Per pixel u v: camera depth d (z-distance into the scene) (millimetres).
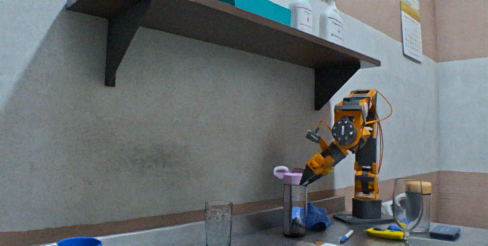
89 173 778
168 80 926
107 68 797
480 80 2220
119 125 831
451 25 2364
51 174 721
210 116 1019
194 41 986
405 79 1994
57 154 731
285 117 1245
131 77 855
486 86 2192
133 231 838
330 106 1441
